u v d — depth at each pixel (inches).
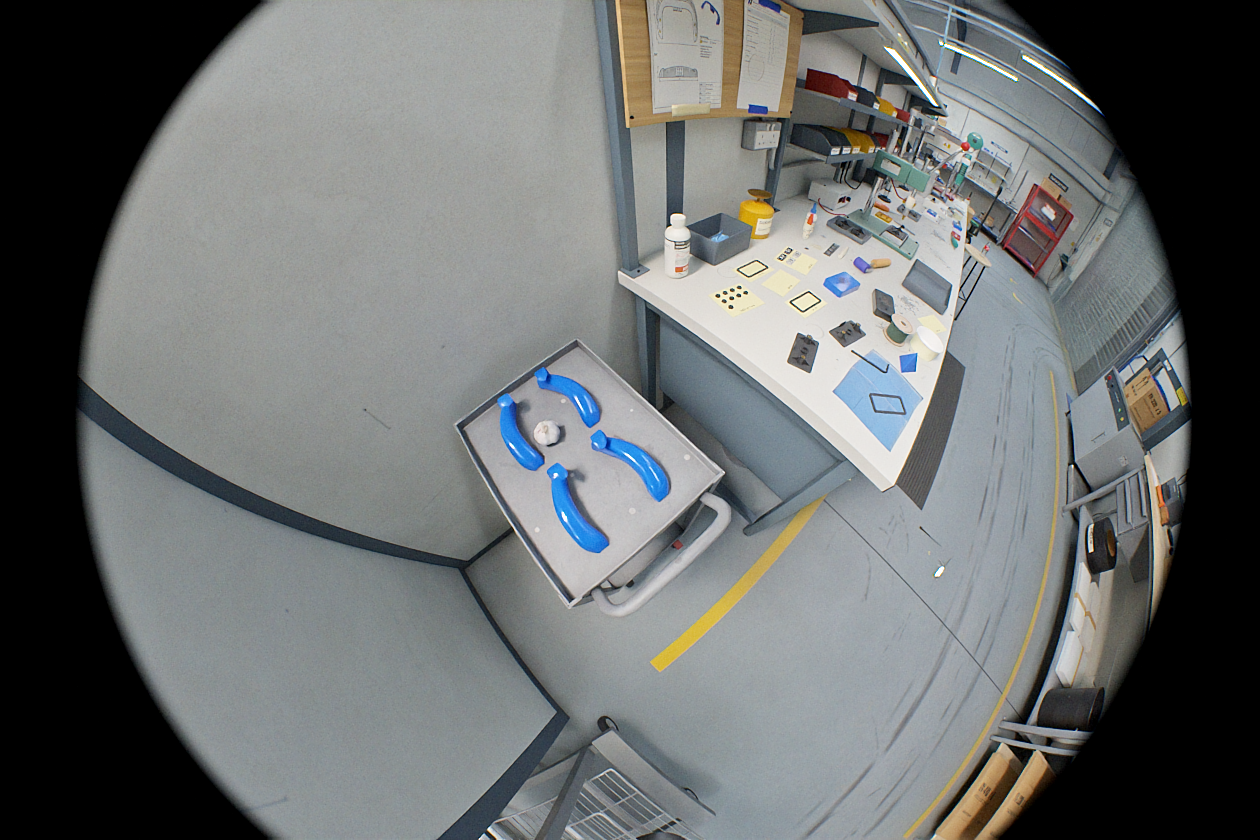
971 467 47.93
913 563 41.01
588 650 40.48
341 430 17.98
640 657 39.63
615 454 21.78
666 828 19.56
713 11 10.21
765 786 25.13
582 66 12.09
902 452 17.24
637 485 21.81
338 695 10.69
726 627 41.02
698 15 10.29
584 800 25.93
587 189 20.05
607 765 29.87
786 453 29.41
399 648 20.75
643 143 19.51
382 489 24.48
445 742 15.28
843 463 20.84
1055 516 34.82
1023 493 41.29
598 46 11.29
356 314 14.48
